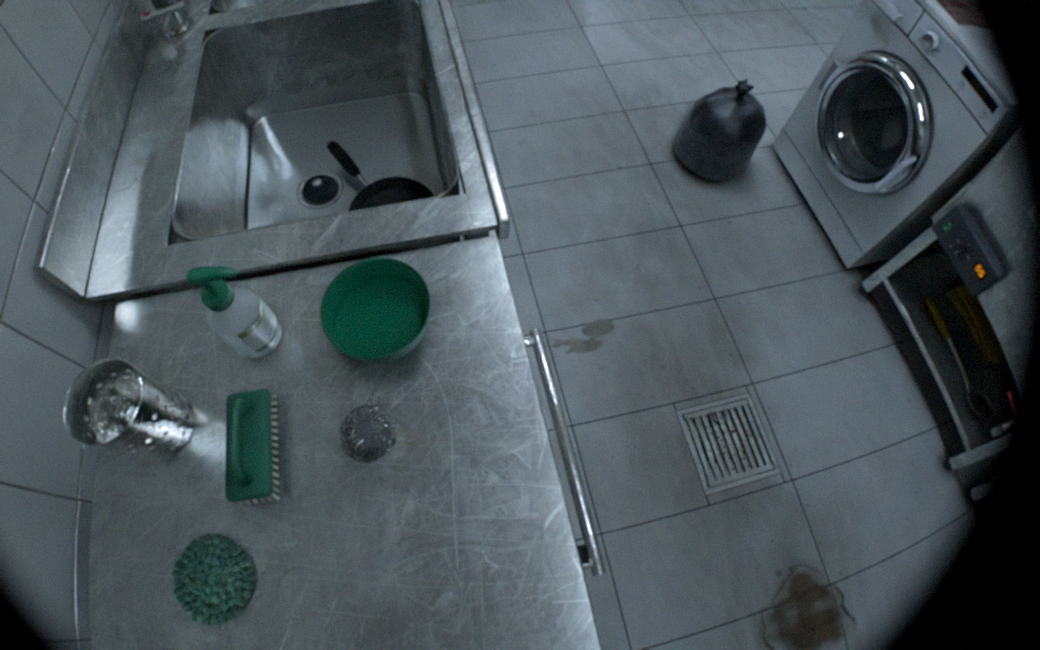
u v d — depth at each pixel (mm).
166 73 986
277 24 1079
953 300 1461
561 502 590
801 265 1708
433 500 595
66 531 607
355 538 575
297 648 515
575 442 1439
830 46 2329
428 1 1071
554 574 550
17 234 629
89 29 857
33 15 694
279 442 634
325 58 1178
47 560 554
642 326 1613
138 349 702
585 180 1921
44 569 542
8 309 592
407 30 1151
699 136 1767
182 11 1101
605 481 1382
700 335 1591
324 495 600
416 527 580
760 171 1924
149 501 596
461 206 790
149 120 916
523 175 1941
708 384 1510
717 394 1493
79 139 765
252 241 767
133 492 601
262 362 689
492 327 706
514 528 577
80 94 816
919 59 1229
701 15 2447
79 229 738
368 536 576
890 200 1440
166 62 1005
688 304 1648
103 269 750
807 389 1486
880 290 1646
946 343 1392
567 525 577
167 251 763
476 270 753
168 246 768
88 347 748
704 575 1246
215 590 541
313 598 542
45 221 692
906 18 1232
